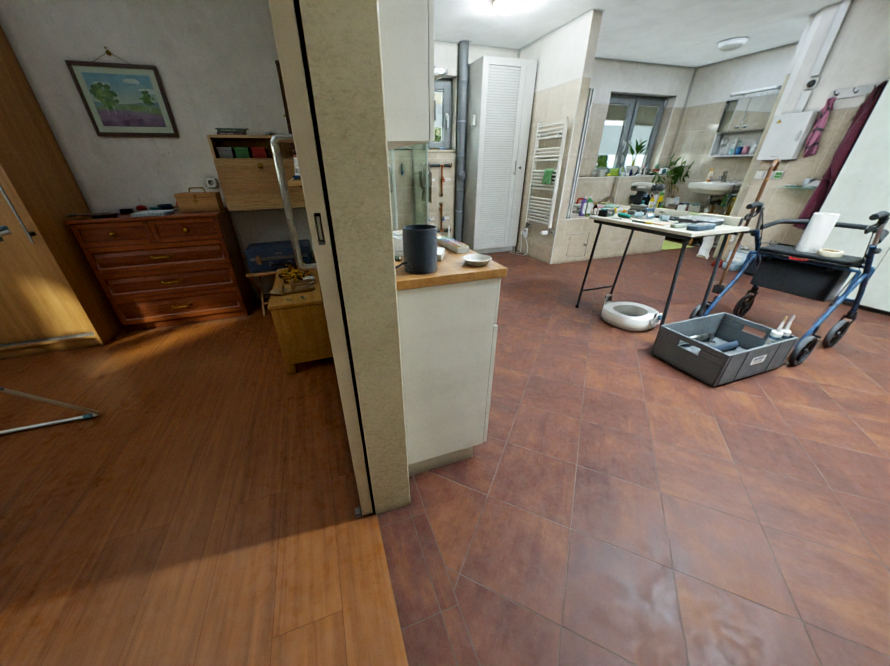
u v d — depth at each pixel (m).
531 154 4.088
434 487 1.282
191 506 1.223
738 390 1.799
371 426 0.984
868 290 2.672
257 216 2.838
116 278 2.352
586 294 3.145
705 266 3.931
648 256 4.383
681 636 0.870
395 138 0.859
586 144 4.826
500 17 3.098
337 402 1.752
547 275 3.696
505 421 1.606
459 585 0.982
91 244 2.218
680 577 0.993
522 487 1.277
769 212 3.576
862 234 2.653
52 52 2.068
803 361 2.049
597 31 3.055
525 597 0.953
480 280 1.010
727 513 1.172
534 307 2.877
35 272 2.081
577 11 2.998
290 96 0.583
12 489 1.299
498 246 4.603
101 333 2.350
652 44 3.867
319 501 1.235
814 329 1.958
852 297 2.759
